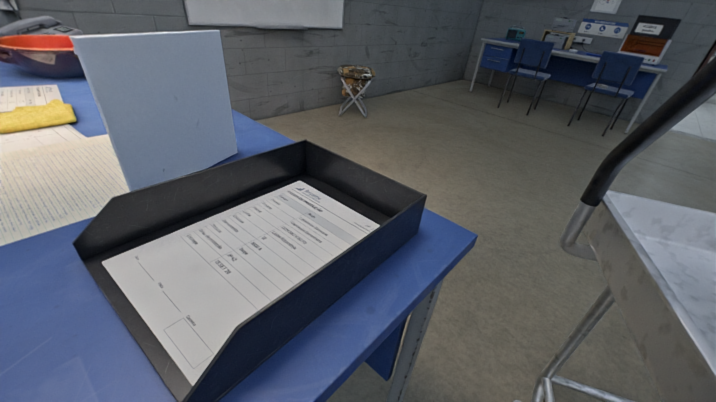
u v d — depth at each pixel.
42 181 0.490
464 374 1.073
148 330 0.302
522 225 1.885
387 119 3.292
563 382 0.797
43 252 0.373
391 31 3.712
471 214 1.926
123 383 0.265
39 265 0.357
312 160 0.570
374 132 2.929
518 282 1.475
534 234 1.819
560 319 1.318
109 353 0.284
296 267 0.389
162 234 0.415
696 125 4.616
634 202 0.600
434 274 0.413
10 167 0.512
